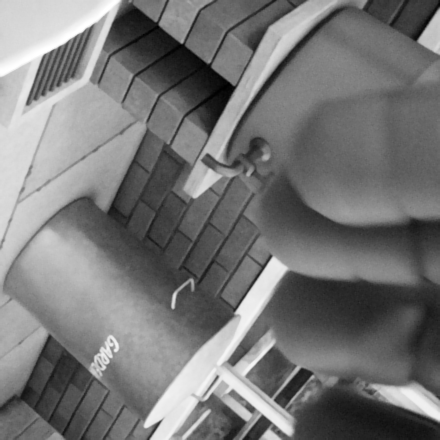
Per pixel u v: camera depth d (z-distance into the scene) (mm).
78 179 3123
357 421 131
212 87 2507
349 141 98
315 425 132
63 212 3174
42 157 2765
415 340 124
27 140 2603
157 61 2510
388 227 112
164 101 2422
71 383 4187
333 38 2281
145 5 2320
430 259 112
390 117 97
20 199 2843
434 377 124
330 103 102
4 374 3973
